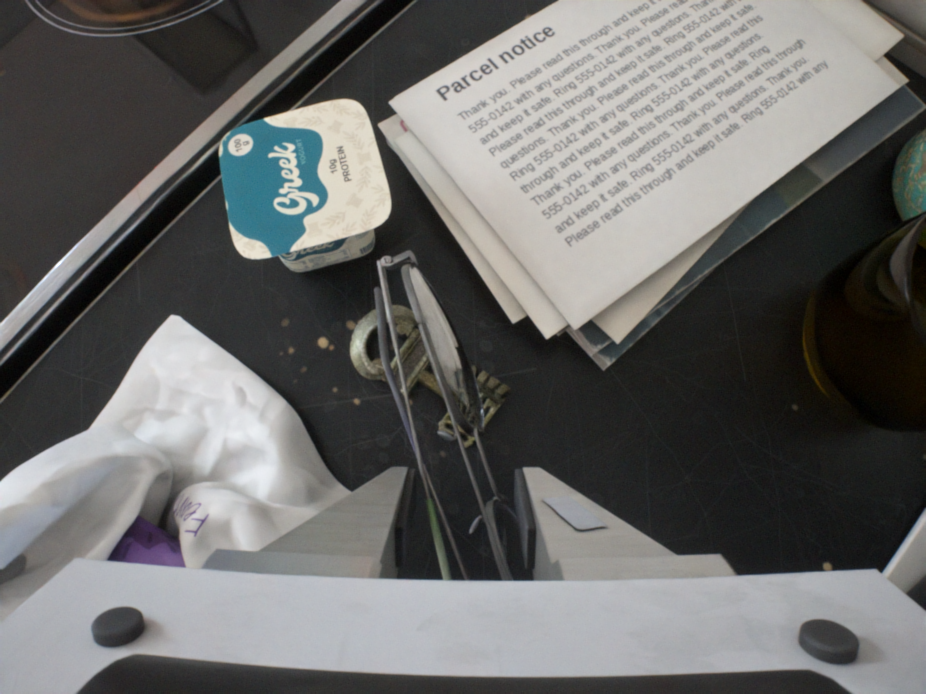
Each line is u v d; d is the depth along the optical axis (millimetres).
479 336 269
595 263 243
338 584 78
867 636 61
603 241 245
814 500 239
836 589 70
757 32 265
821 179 254
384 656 64
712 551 238
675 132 255
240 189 238
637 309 244
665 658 61
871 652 59
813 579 73
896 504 235
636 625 67
